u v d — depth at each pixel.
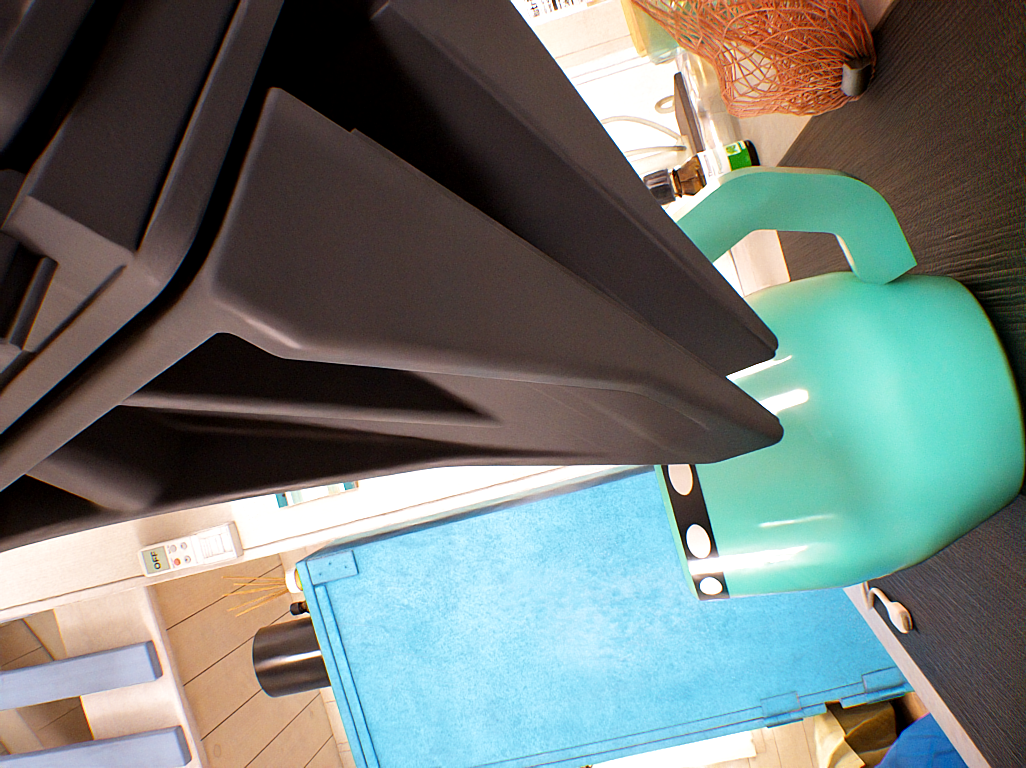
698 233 0.254
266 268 0.066
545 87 0.101
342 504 1.533
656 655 1.466
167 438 0.119
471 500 1.494
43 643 4.621
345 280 0.071
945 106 0.241
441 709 1.531
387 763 1.553
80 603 2.088
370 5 0.088
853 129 0.343
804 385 0.241
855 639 1.413
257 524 1.561
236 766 2.268
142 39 0.066
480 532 1.502
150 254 0.061
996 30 0.194
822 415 0.238
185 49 0.068
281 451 0.119
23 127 0.058
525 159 0.101
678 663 1.461
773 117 0.511
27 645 4.535
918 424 0.235
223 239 0.064
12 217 0.058
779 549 0.250
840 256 0.432
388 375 0.103
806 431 0.239
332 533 1.537
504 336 0.083
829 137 0.385
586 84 1.428
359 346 0.071
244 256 0.065
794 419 0.240
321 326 0.068
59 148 0.058
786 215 0.251
